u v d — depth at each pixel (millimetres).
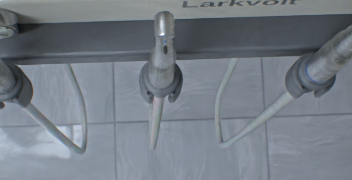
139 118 1475
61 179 1448
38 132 1462
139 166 1458
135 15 569
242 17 585
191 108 1483
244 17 586
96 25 580
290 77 582
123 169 1456
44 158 1454
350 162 1476
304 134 1482
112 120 1473
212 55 591
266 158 1471
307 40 584
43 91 1478
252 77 1499
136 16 572
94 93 1481
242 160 1468
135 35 579
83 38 577
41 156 1454
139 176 1455
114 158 1459
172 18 448
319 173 1469
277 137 1479
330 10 578
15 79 554
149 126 1292
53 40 576
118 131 1469
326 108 1494
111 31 579
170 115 1479
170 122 1476
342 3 561
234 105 1488
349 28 454
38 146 1458
